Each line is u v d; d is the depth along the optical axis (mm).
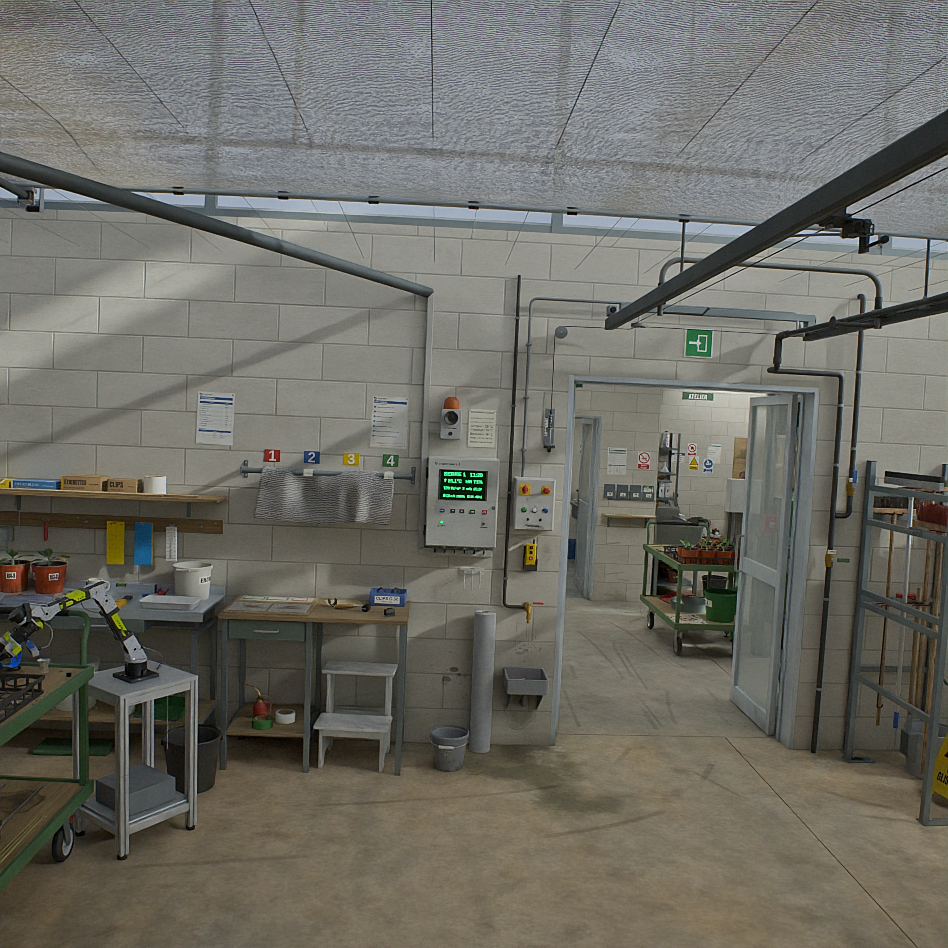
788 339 4899
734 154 2672
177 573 4598
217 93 2342
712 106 2288
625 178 2955
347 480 4681
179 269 4706
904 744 4497
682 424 12483
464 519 4698
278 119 2549
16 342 4689
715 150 2651
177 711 4580
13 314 4677
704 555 7044
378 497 4708
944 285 4922
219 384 4760
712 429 12510
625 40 1922
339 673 4641
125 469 4767
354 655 4904
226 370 4757
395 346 4793
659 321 4855
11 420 4717
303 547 4847
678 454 12045
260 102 2403
